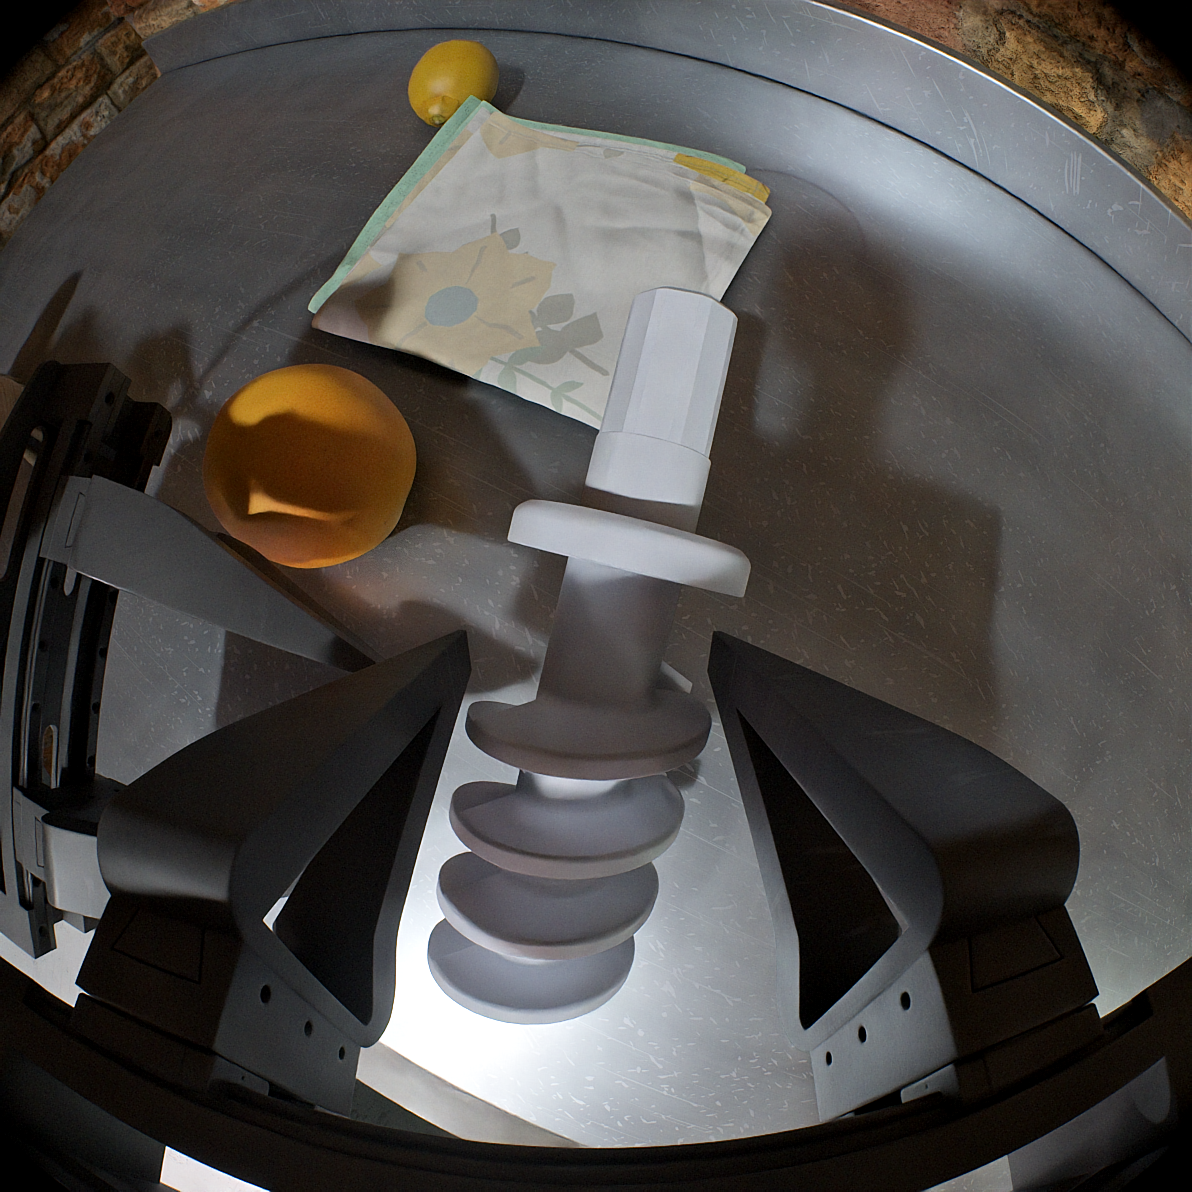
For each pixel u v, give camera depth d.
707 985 0.165
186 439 0.213
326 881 0.077
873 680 0.179
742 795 0.098
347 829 0.084
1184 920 0.144
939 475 0.188
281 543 0.149
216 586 0.096
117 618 0.201
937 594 0.182
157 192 0.260
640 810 0.107
